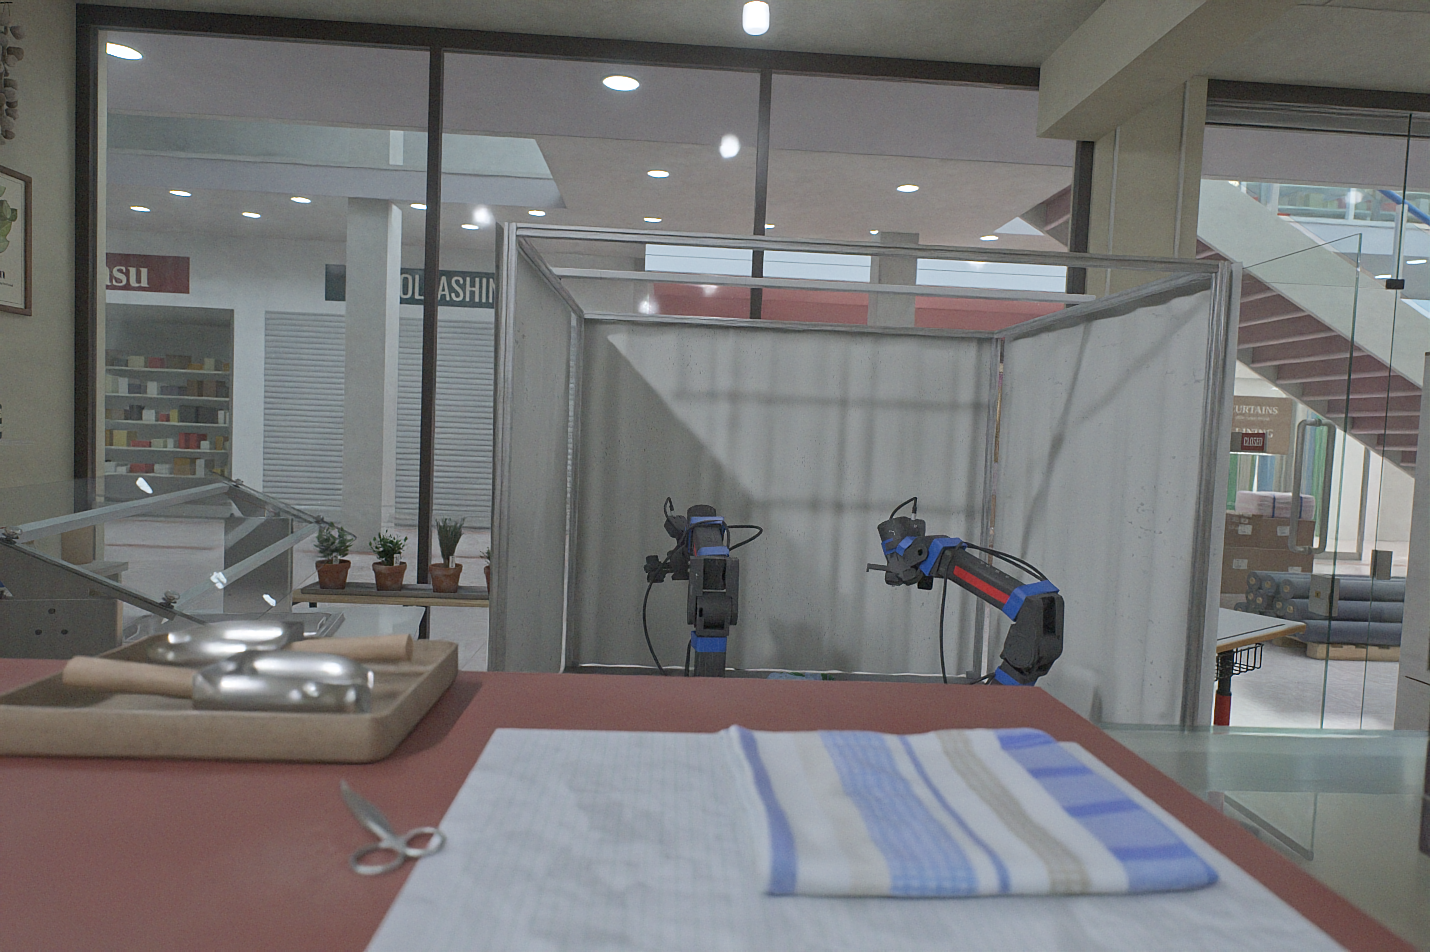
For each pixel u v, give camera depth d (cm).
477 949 34.3
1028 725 64.9
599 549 241.1
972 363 241.6
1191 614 144.2
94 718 50.9
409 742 56.2
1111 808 46.1
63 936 34.1
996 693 72.9
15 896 36.7
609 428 238.8
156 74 428.0
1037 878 39.7
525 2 339.2
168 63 413.8
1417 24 327.1
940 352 241.7
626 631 242.5
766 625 244.4
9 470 330.1
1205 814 50.2
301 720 51.6
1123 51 305.1
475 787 49.5
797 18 342.9
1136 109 341.5
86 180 359.7
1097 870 40.4
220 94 451.3
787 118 451.3
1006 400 237.0
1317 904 40.6
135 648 66.0
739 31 356.0
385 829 43.3
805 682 73.7
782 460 241.8
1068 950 35.9
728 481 240.3
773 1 330.3
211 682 53.1
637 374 238.4
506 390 136.2
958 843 41.7
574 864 41.2
